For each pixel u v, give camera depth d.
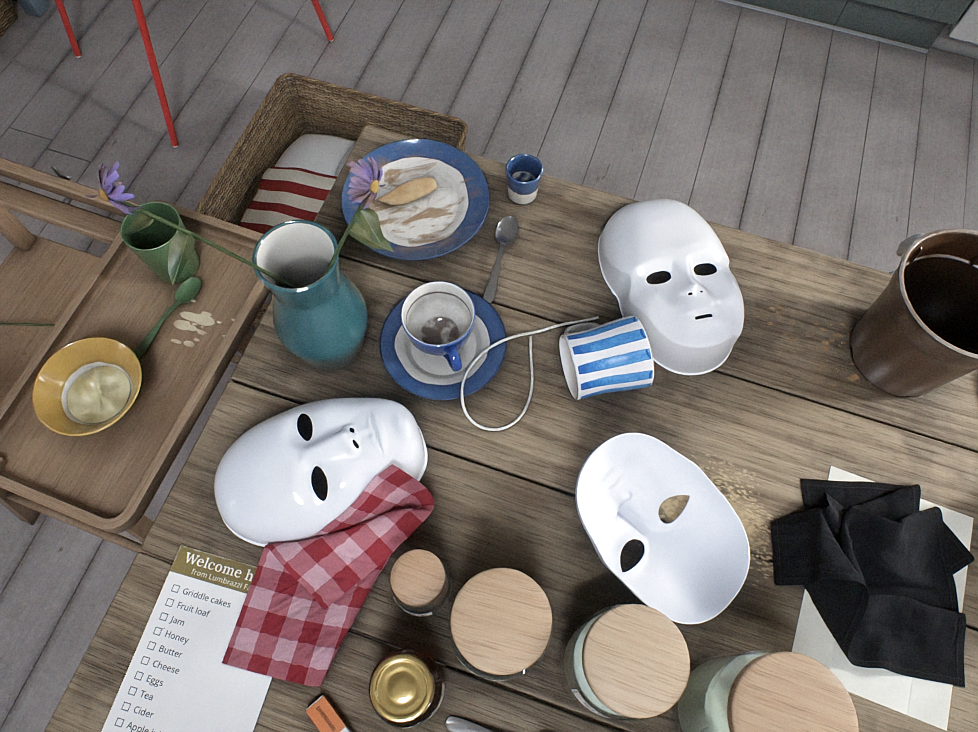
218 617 0.765
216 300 0.931
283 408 0.865
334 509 0.762
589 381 0.816
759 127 2.030
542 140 1.998
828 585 0.766
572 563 0.795
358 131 1.934
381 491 0.777
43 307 1.130
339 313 0.777
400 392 0.876
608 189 1.933
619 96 2.069
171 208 0.882
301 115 1.956
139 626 0.761
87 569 1.510
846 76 2.118
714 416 0.869
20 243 1.151
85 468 0.837
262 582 0.779
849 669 0.754
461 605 0.646
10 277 1.151
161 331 0.911
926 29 2.102
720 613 0.776
